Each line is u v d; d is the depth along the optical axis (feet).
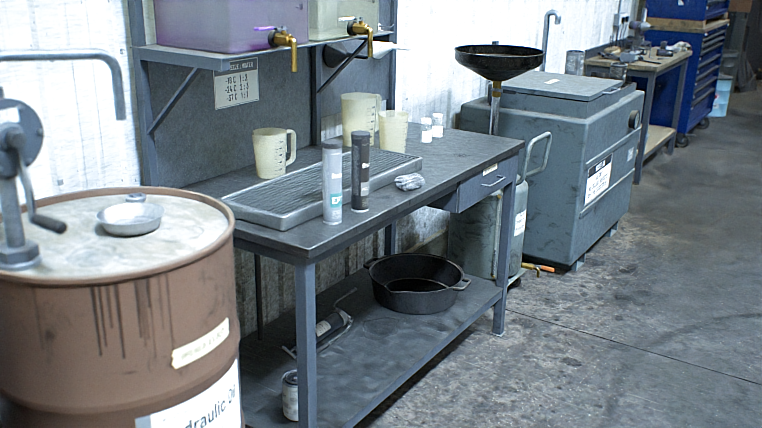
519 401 9.290
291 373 7.550
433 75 12.101
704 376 9.921
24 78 6.216
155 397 5.078
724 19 22.591
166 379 5.109
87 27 6.600
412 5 11.119
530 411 9.094
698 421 8.968
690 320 11.418
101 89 6.868
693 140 22.289
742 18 27.911
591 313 11.573
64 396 4.921
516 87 12.306
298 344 6.695
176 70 7.364
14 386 5.028
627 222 15.470
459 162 8.846
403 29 11.045
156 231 5.535
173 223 5.699
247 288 9.233
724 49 26.768
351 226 6.770
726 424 8.923
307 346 6.644
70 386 4.898
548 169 12.248
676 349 10.579
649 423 8.911
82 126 6.779
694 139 22.410
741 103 27.893
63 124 6.612
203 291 5.181
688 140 21.245
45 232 5.473
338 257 10.832
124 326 4.830
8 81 6.104
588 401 9.320
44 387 4.925
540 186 12.414
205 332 5.285
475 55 10.459
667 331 11.074
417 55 11.542
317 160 8.808
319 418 7.582
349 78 9.824
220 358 5.487
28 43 6.183
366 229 6.962
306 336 6.608
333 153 6.571
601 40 19.089
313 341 6.707
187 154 7.717
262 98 8.510
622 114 13.273
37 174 6.498
